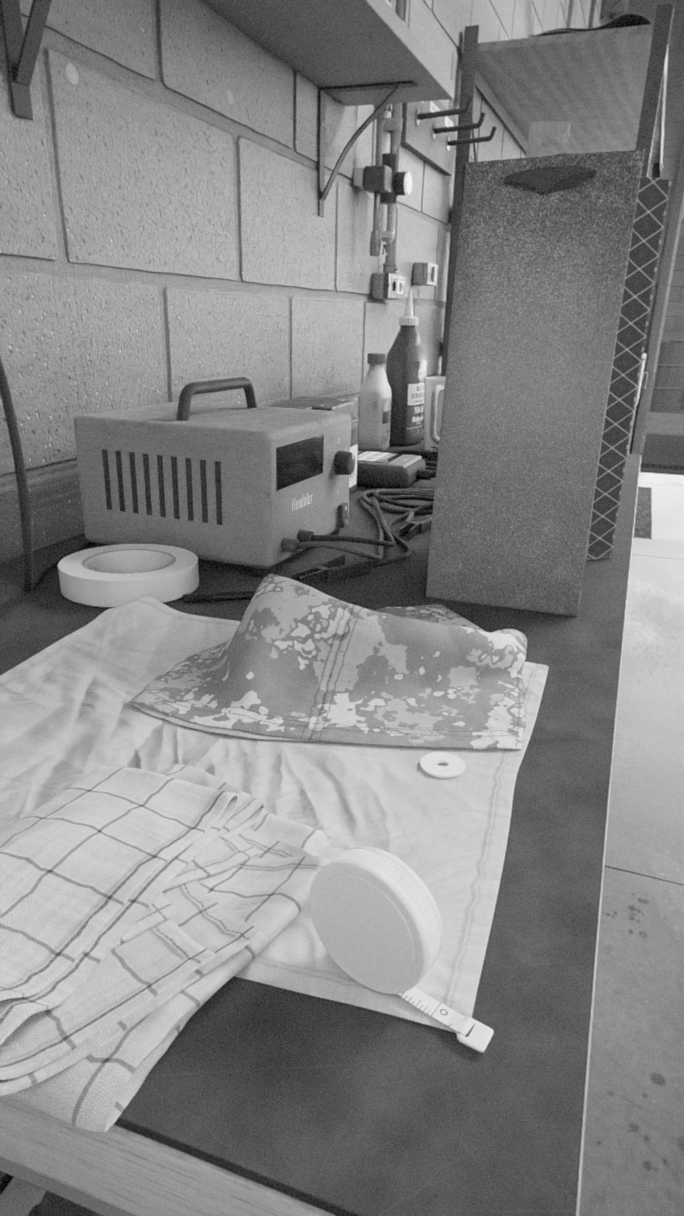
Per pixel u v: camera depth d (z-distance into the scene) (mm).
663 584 3713
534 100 2567
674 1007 1429
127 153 912
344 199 1529
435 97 1398
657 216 742
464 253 654
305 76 1295
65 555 803
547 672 576
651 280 763
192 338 1090
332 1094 262
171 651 593
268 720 488
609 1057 1329
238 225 1171
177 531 779
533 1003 298
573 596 679
